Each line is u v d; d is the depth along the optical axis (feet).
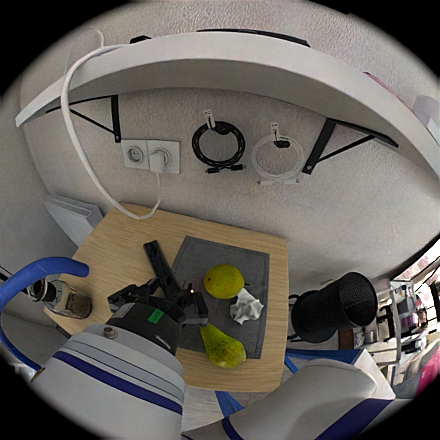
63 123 0.659
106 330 0.213
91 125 0.736
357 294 1.443
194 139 0.757
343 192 0.920
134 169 1.072
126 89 0.423
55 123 0.631
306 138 0.712
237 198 1.162
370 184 0.799
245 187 1.072
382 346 2.063
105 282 0.777
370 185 0.805
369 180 0.780
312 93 0.227
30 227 1.258
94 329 0.210
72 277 0.712
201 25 0.210
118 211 1.227
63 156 0.968
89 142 0.863
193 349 0.623
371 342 1.717
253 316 0.771
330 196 0.976
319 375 0.227
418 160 0.190
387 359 1.609
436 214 0.664
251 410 0.177
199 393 1.520
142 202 1.370
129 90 0.481
